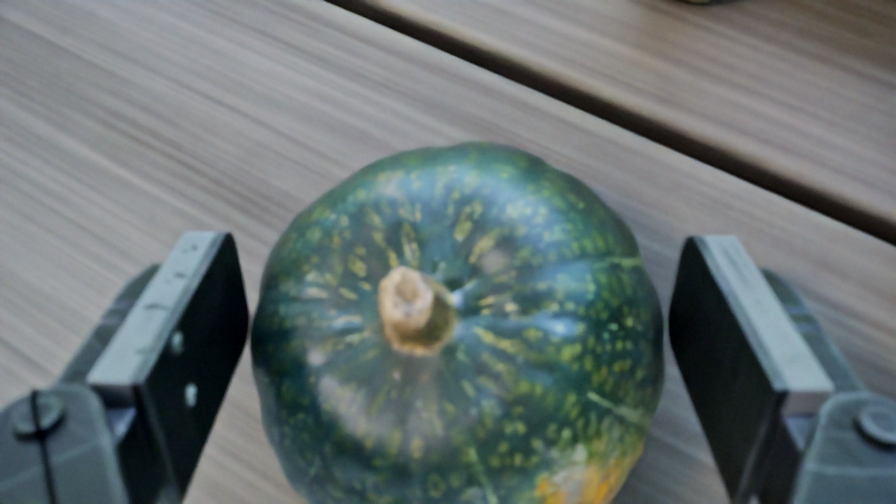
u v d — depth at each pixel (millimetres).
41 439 70
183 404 91
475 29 164
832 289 139
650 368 105
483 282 102
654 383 107
